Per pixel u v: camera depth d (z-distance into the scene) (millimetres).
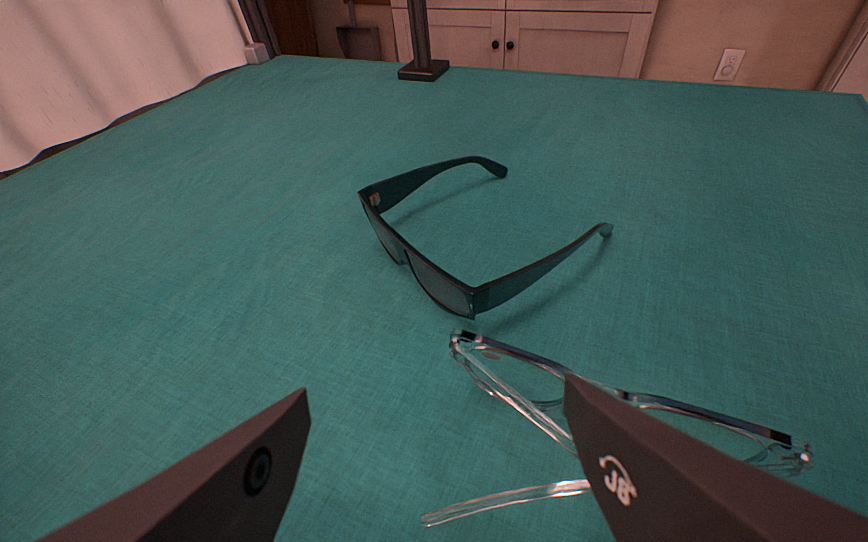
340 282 289
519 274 223
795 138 380
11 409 235
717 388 210
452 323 254
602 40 1374
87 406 232
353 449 202
